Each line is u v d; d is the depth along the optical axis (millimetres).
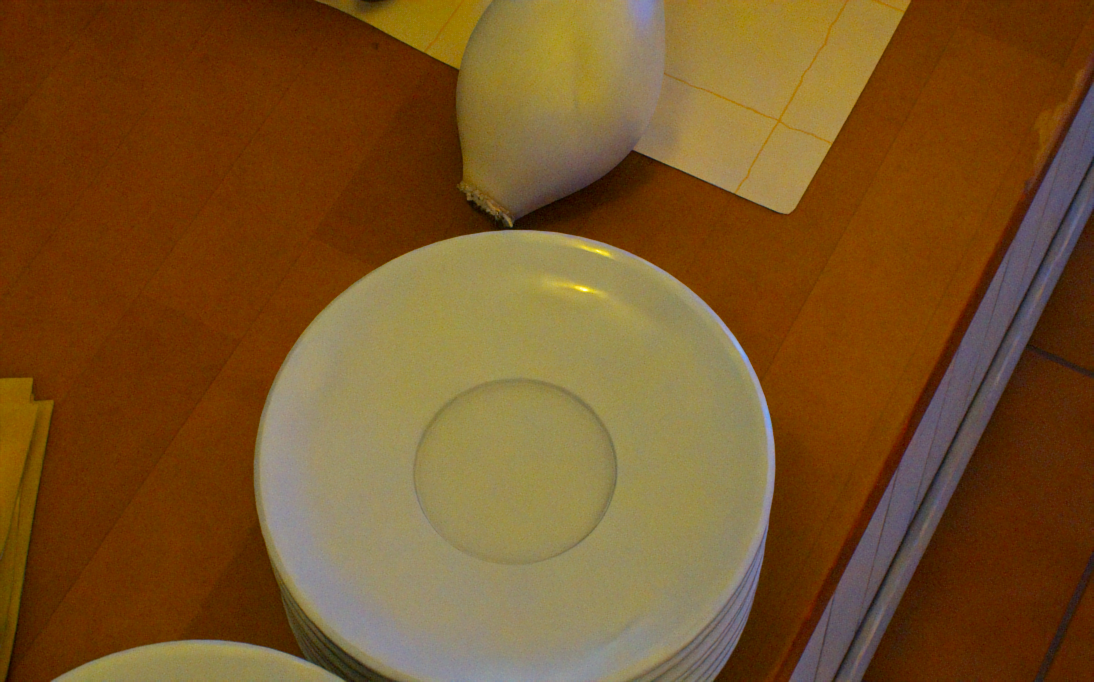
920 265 763
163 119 801
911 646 1673
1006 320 1645
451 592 630
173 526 721
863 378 742
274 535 630
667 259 767
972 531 1719
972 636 1676
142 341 756
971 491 1736
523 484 652
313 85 807
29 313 762
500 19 739
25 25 824
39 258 773
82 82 810
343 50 815
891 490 1356
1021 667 1663
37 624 705
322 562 631
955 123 792
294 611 640
